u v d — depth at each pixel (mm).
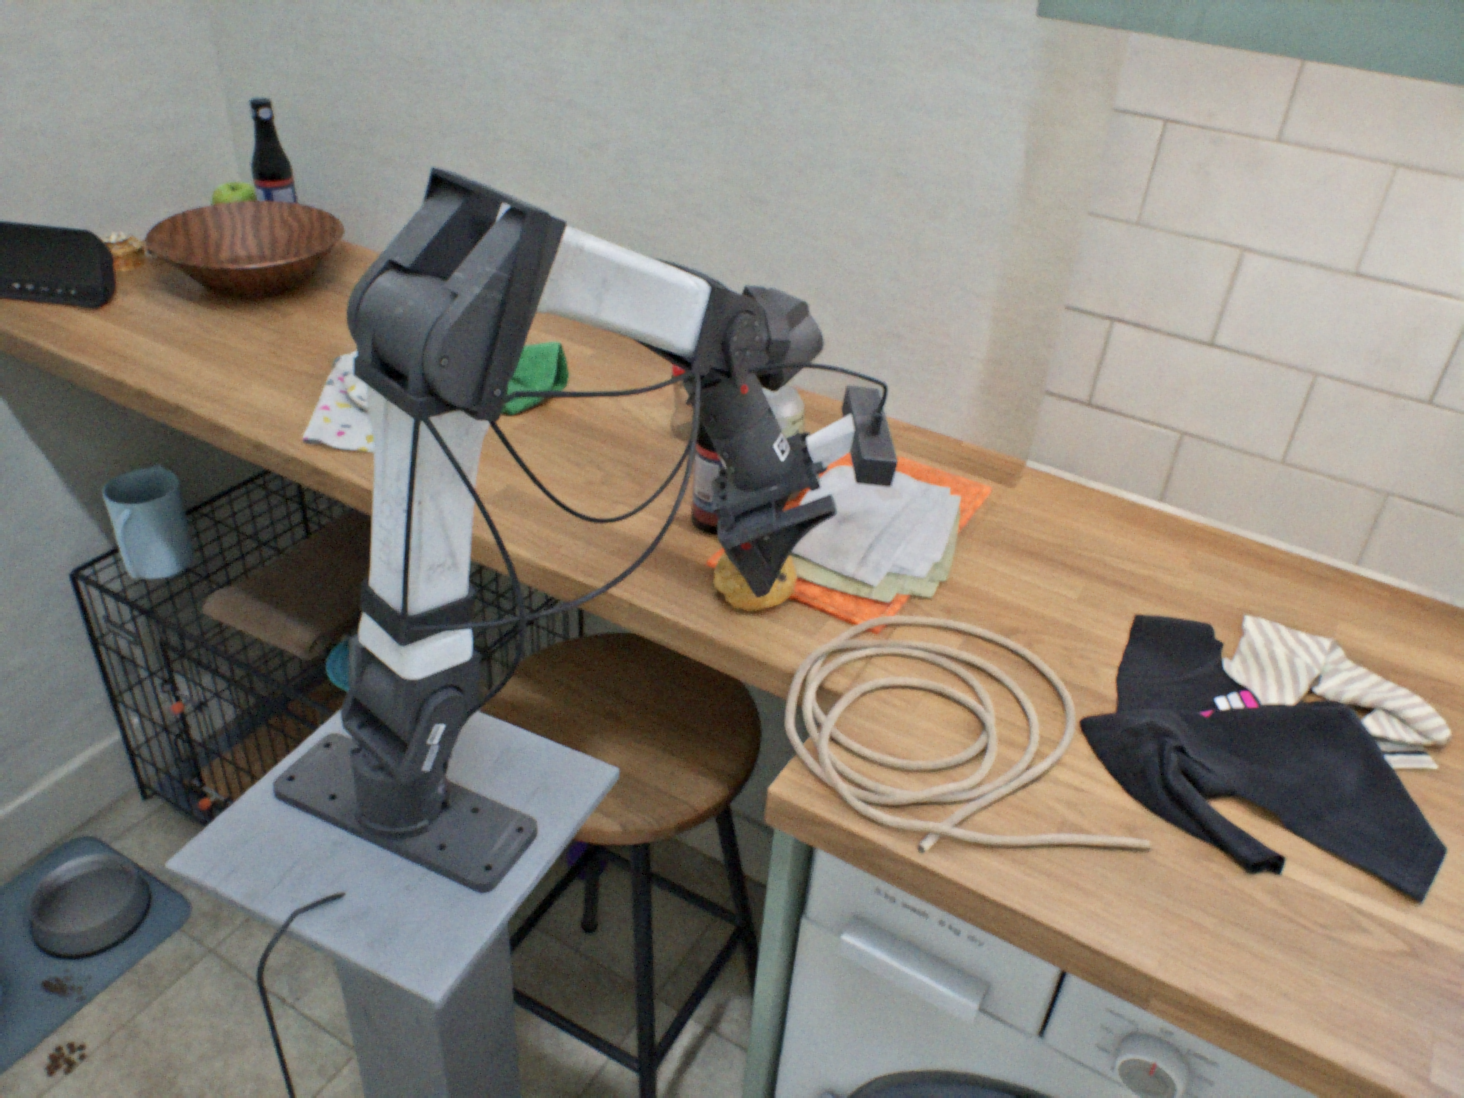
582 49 1376
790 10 1223
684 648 1057
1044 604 1100
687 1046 1687
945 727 952
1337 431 1129
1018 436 1319
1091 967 795
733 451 947
